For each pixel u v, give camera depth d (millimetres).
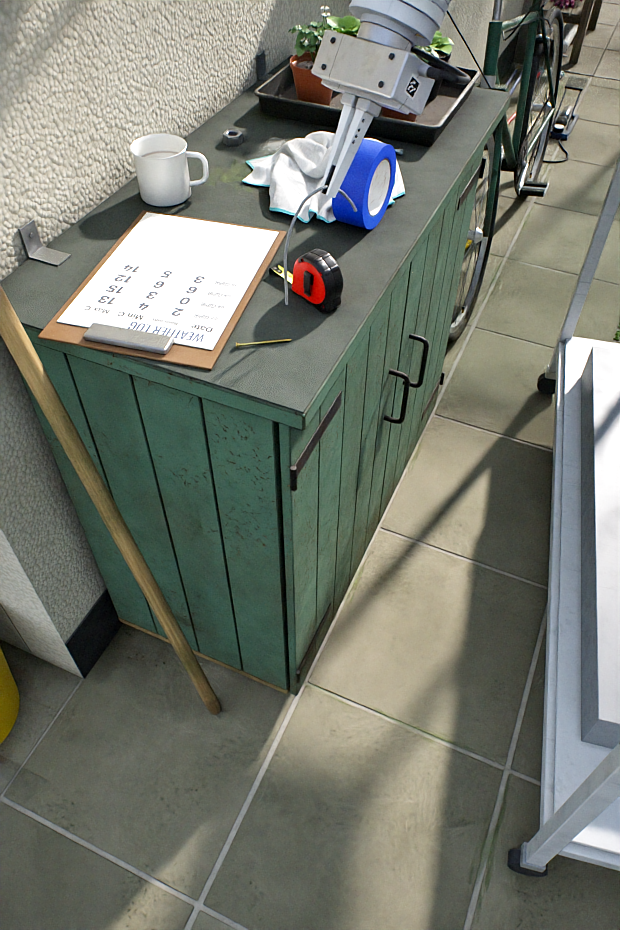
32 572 1251
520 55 3959
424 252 1257
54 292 946
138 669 1565
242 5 1306
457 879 1298
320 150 1171
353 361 1039
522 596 1695
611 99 3659
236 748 1452
